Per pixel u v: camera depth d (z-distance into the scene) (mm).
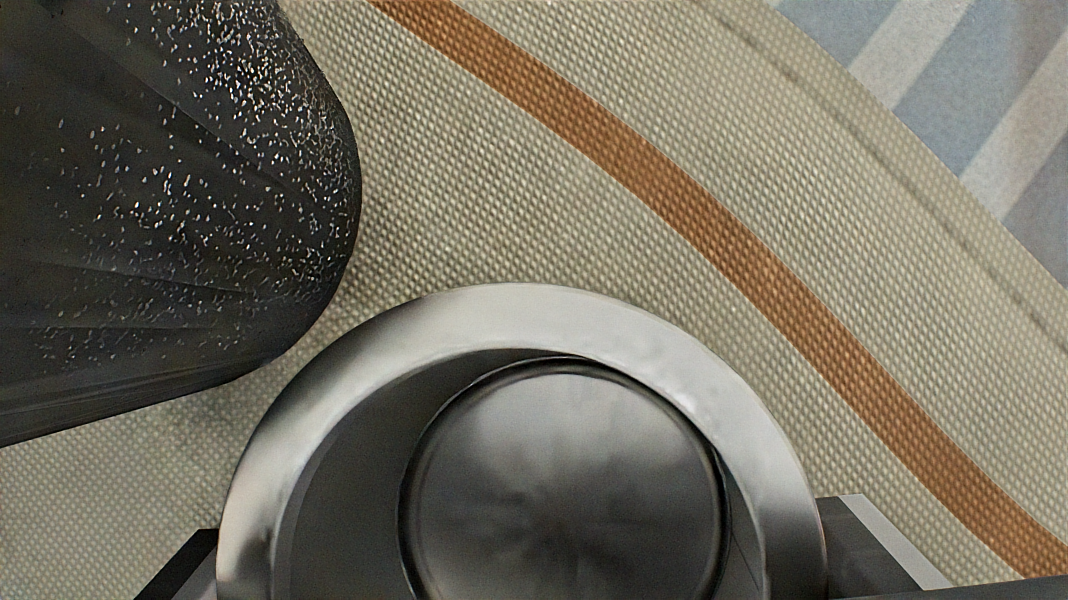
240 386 198
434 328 125
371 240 197
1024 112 188
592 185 193
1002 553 184
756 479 121
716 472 188
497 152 195
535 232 194
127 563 198
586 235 193
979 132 188
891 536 127
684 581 188
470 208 195
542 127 195
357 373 126
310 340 197
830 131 190
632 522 190
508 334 124
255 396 197
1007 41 188
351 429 138
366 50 198
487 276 194
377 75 198
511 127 195
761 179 191
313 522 141
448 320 125
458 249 195
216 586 126
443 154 196
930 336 186
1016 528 183
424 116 197
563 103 194
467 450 193
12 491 201
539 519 191
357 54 198
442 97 197
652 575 189
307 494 135
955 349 186
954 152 188
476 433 193
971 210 187
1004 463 184
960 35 189
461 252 195
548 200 194
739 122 191
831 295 189
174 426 199
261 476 126
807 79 191
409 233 196
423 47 197
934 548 185
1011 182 187
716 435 122
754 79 191
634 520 190
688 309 191
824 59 190
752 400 122
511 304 125
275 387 197
